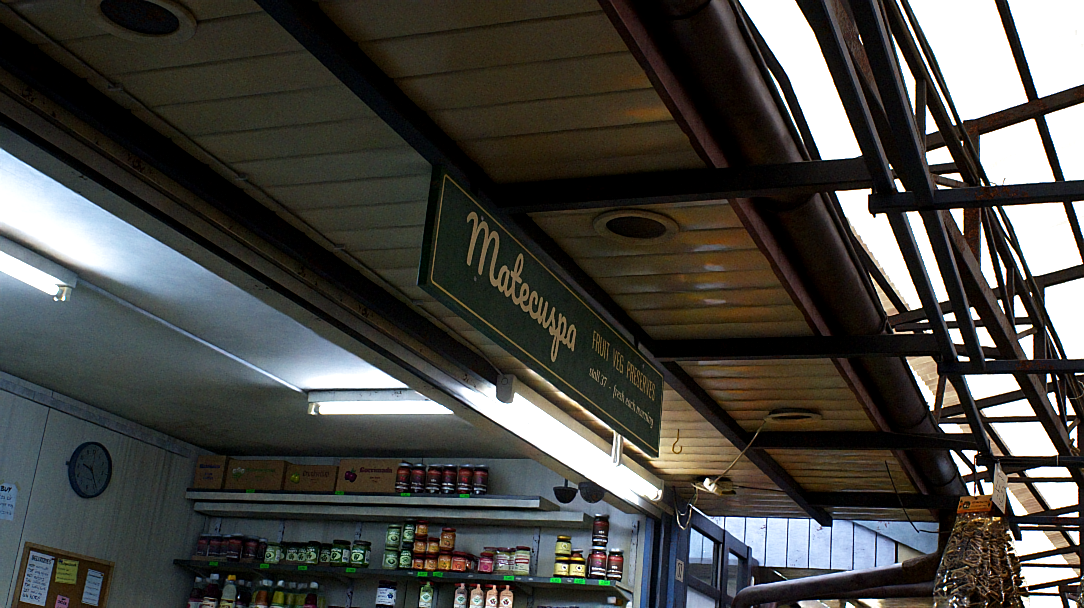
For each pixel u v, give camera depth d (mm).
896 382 3962
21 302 4475
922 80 3006
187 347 4827
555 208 2631
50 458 5714
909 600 8136
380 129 2486
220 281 4046
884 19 2637
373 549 6301
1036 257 4551
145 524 6262
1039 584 10138
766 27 3168
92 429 5957
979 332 5166
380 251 3126
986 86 3515
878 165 2255
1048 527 7883
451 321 3603
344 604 6264
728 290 3157
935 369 5508
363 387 5144
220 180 2775
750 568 6810
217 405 5699
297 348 4694
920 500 5151
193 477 6604
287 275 3095
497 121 2407
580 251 2998
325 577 6351
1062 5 3190
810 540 6921
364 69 2211
